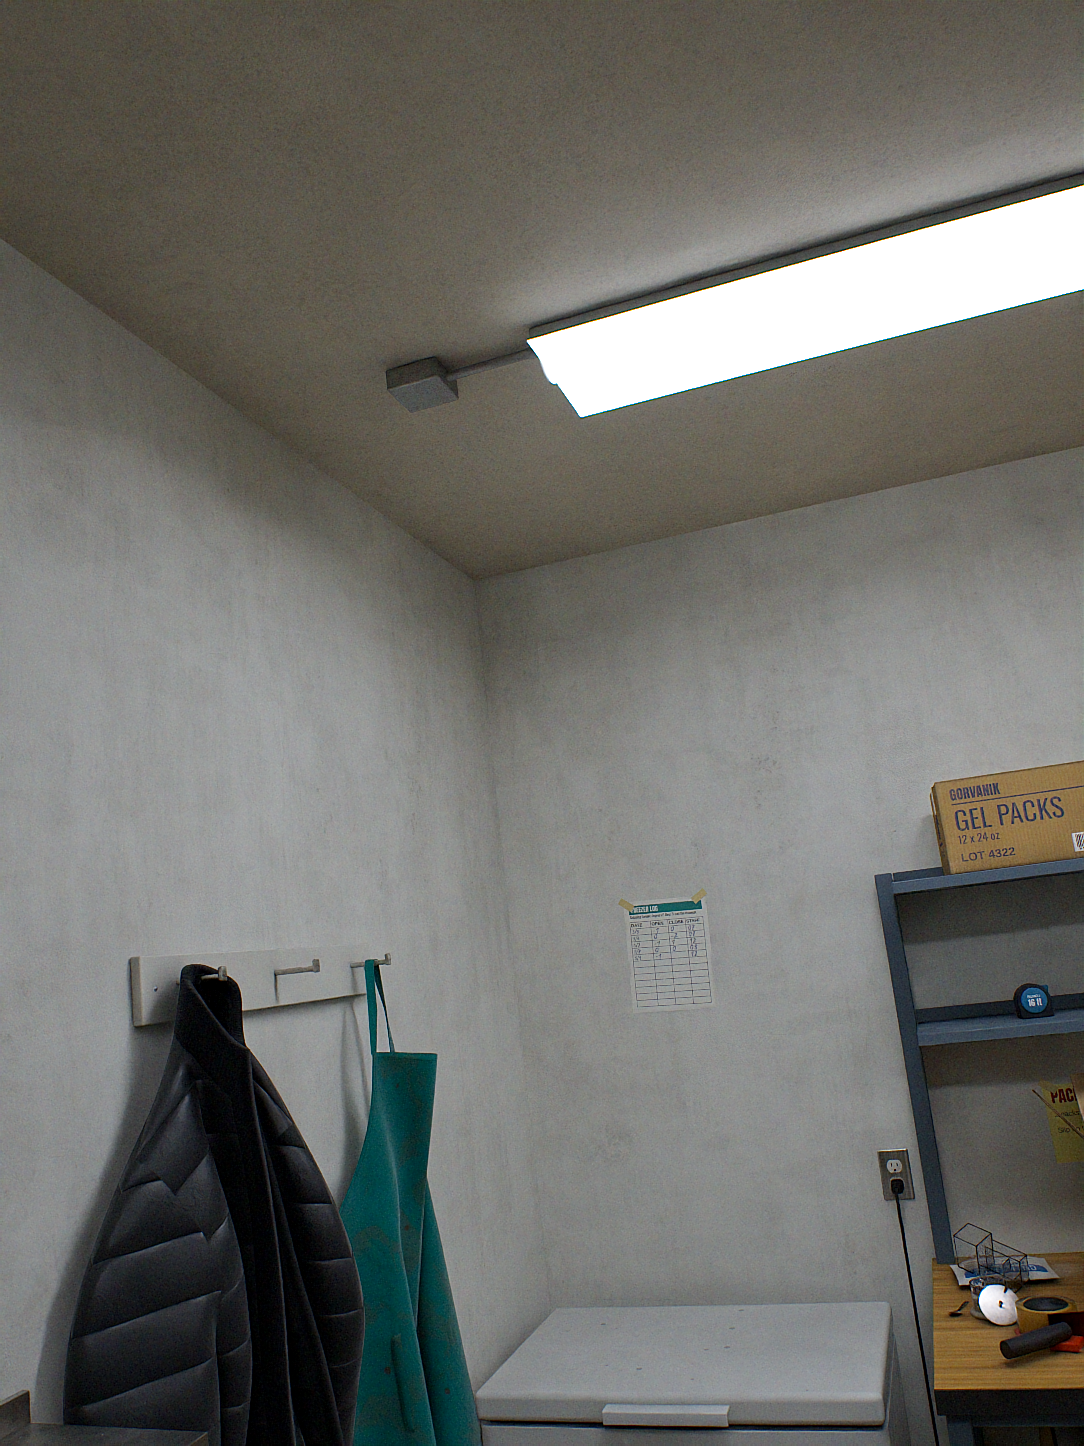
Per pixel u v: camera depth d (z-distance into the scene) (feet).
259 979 5.861
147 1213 4.450
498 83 4.445
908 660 8.954
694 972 9.110
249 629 6.479
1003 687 8.686
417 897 8.019
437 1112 7.723
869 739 8.957
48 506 5.016
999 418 8.104
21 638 4.719
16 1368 4.025
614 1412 6.769
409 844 8.045
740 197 5.322
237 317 5.828
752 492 8.990
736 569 9.538
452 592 9.749
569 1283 9.042
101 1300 4.210
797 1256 8.515
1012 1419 5.851
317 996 6.380
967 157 5.195
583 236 5.491
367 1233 6.208
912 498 9.146
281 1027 6.087
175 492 5.995
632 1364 7.353
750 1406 6.625
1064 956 8.245
